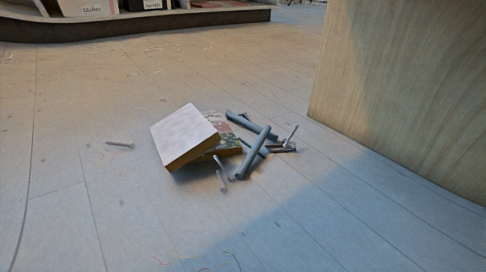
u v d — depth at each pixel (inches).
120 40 51.98
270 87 31.67
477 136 14.74
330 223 14.40
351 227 14.18
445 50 14.56
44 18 45.93
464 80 14.36
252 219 14.48
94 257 12.17
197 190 16.29
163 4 58.53
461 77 14.41
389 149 19.36
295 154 19.86
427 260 12.55
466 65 14.15
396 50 16.63
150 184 16.65
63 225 13.66
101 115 24.41
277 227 14.08
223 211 14.91
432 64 15.21
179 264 12.12
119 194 15.82
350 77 20.17
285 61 41.41
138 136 21.44
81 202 15.11
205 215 14.63
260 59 42.04
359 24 18.13
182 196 15.83
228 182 16.97
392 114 18.31
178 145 17.36
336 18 19.46
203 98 28.34
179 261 12.25
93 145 20.17
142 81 32.21
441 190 16.81
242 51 46.09
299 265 12.24
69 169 17.62
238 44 50.61
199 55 43.08
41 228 13.49
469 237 13.91
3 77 32.14
